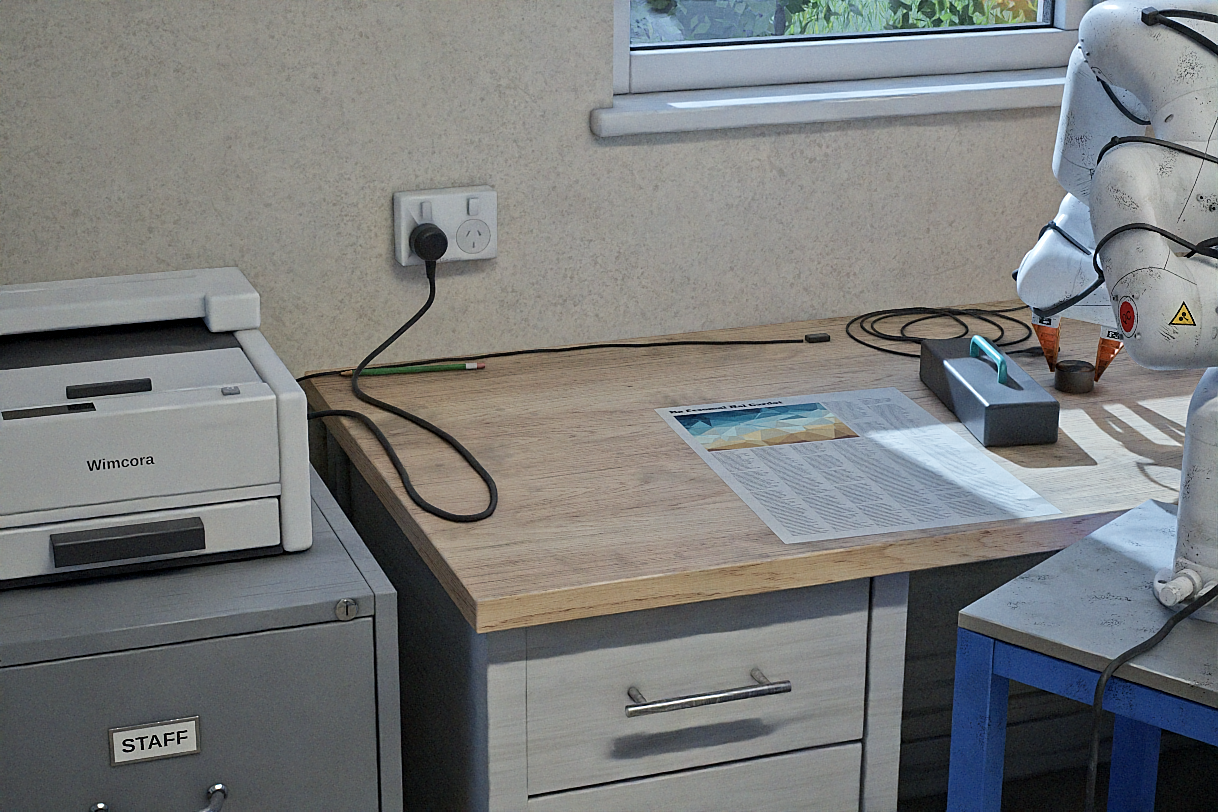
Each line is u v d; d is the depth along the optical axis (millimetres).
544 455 2330
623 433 2398
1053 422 2359
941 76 2882
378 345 2652
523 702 2057
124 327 2293
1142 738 2200
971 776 1940
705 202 2745
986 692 1907
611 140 2676
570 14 2608
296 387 2099
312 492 2305
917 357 2669
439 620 2260
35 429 2005
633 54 2735
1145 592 1945
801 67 2817
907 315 2845
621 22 2713
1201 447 1867
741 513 2172
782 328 2785
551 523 2144
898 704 2208
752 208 2770
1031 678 1875
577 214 2690
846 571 2095
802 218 2799
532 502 2198
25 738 1976
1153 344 1799
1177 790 3160
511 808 2087
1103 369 2537
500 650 2031
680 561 2054
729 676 2129
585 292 2726
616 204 2704
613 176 2691
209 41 2471
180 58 2465
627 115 2641
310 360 2628
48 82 2423
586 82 2642
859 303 2866
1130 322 1819
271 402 2076
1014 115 2861
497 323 2697
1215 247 1877
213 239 2542
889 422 2438
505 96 2612
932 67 2882
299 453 2101
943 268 2894
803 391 2542
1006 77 2877
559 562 2050
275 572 2100
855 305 2865
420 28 2550
